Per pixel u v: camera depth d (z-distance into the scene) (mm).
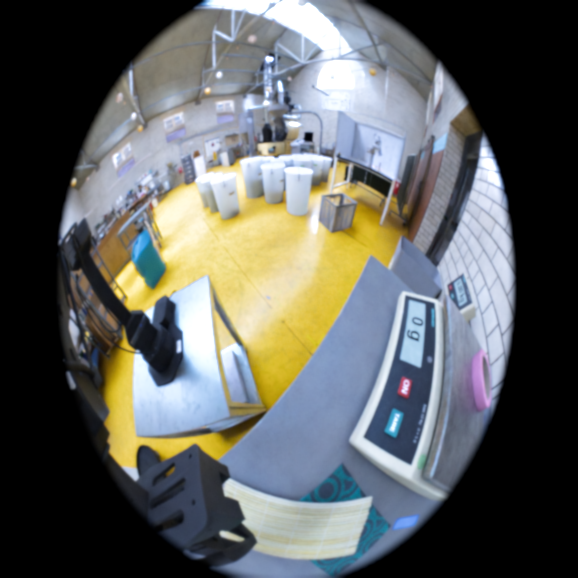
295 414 172
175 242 2137
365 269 342
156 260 1457
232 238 2029
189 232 2289
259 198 2950
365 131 2278
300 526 57
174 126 4272
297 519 66
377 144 1587
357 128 2383
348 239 2009
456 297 284
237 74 4069
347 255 1785
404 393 119
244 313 1301
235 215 2480
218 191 2023
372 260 365
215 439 666
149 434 162
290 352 1096
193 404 268
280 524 60
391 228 2405
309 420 166
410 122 2523
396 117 2958
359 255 1795
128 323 188
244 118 4319
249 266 1663
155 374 278
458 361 72
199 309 446
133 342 206
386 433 100
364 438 113
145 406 210
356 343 232
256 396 785
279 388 933
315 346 1119
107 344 667
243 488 95
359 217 2511
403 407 109
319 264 1675
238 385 726
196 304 458
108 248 1272
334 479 105
